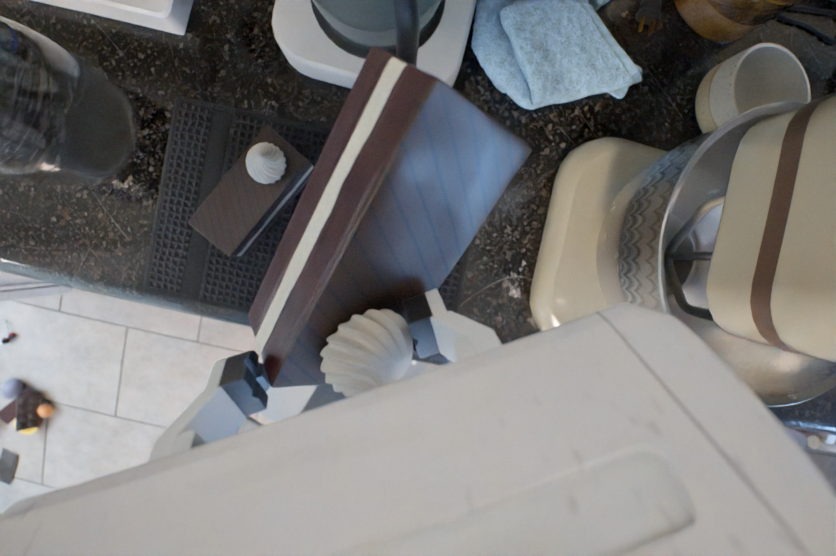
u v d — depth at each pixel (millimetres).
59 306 1257
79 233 388
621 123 418
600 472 72
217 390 126
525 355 97
